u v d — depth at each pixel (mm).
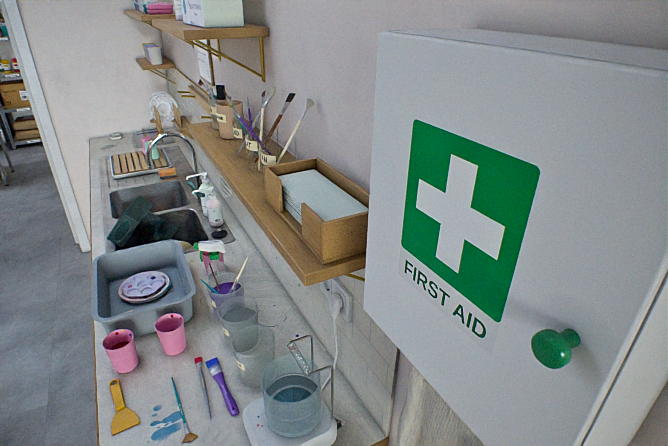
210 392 1069
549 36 403
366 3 675
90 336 2460
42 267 3079
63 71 2704
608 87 242
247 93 1365
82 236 3207
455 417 564
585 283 284
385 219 501
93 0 2616
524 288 334
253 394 1065
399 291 509
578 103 261
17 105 5330
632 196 244
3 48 5282
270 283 1479
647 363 312
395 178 463
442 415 591
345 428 983
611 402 310
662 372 353
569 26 392
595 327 284
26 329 2500
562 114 272
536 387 344
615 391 301
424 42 374
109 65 2816
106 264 1440
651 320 267
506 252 342
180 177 2321
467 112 347
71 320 2579
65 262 3141
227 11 1028
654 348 303
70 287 2872
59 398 2070
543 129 287
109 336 1116
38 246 3337
